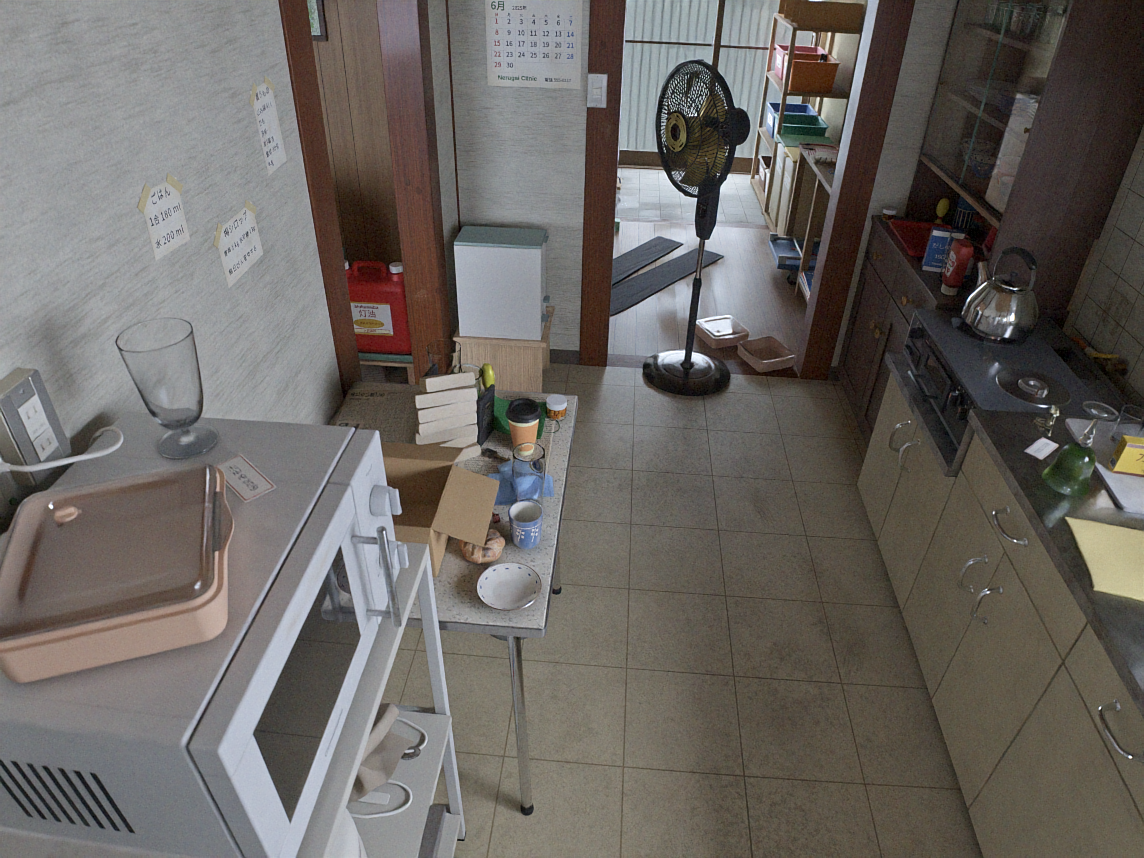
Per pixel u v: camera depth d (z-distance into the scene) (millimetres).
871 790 1802
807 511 2661
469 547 1450
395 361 3185
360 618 941
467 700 1996
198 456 912
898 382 2242
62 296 914
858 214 2966
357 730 908
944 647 1873
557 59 2735
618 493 2721
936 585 1950
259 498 851
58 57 869
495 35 2705
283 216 1519
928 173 2822
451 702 1990
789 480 2804
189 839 696
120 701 627
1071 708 1329
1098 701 1254
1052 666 1402
